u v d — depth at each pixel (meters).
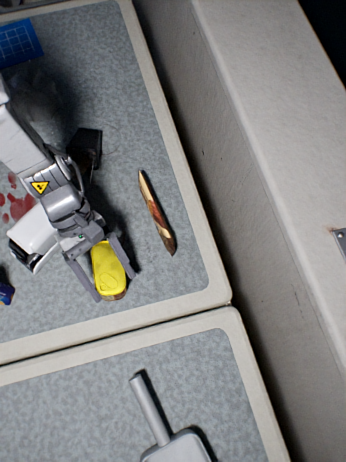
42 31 1.030
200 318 0.775
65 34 1.026
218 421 0.710
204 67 0.967
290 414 0.964
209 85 0.963
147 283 0.798
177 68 1.202
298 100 0.755
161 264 0.811
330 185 0.693
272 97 0.758
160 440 0.656
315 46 0.799
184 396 0.725
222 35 0.813
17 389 0.733
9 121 0.427
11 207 0.859
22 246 0.729
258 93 0.762
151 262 0.813
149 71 0.982
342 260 0.646
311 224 0.669
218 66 0.799
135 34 1.024
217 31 0.817
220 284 0.796
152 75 0.978
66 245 0.633
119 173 0.885
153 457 0.691
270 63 0.786
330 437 0.775
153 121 0.930
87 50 1.006
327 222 0.669
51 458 0.694
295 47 0.799
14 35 1.024
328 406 0.750
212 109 0.984
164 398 0.725
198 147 1.186
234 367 0.741
